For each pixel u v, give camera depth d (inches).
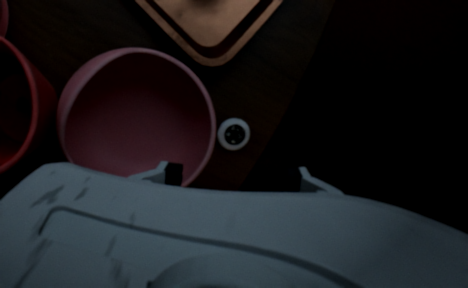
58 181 4.15
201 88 8.15
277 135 35.56
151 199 4.00
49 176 4.25
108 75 9.59
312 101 37.53
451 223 20.13
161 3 11.51
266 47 11.13
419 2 20.03
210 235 3.10
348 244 3.04
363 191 25.92
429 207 21.21
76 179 4.35
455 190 20.67
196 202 3.96
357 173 28.00
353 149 31.31
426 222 3.62
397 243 3.20
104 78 9.55
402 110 27.75
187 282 2.14
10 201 3.40
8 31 10.63
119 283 2.42
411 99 27.51
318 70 39.50
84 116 9.06
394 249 3.12
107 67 9.32
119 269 2.55
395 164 24.71
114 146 9.01
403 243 3.22
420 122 25.02
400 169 24.06
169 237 3.14
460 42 20.48
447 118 23.34
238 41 10.35
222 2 11.70
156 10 11.16
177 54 10.82
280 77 10.68
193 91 9.16
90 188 4.12
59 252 2.70
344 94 38.03
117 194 4.05
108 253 2.81
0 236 2.87
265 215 3.51
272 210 3.62
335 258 2.86
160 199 4.02
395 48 26.22
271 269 2.19
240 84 10.51
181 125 9.44
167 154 9.01
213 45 10.98
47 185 3.95
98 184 4.31
